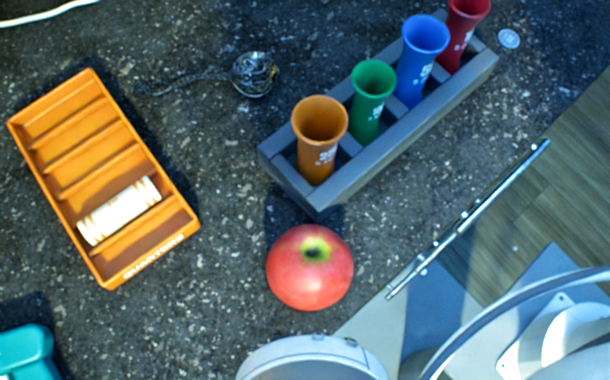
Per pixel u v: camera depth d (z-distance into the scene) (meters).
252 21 0.559
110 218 0.453
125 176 0.491
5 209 0.481
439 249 0.773
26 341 0.413
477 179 0.502
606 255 1.410
